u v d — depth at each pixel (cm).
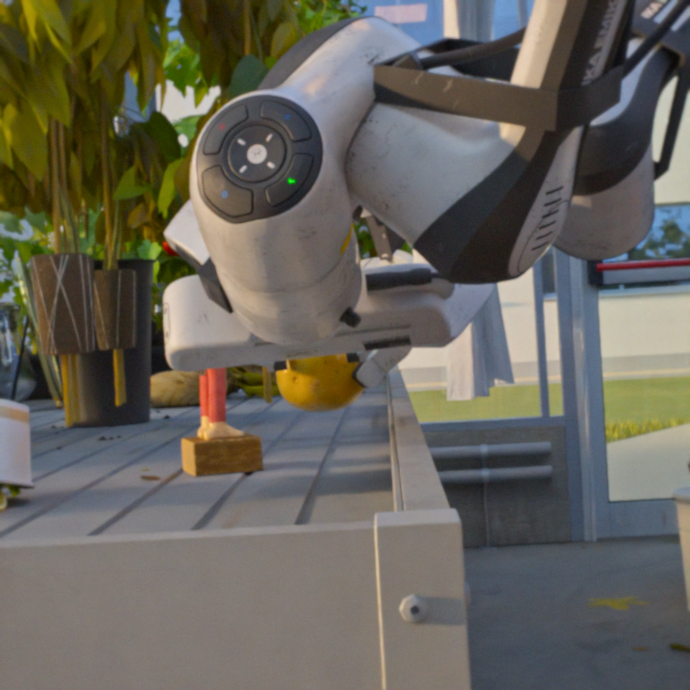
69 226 128.0
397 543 47.7
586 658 329.0
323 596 48.0
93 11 124.0
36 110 122.2
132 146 163.0
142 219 159.4
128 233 188.8
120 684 48.3
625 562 451.3
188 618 48.2
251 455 111.5
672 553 462.8
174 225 84.0
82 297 126.4
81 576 48.3
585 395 495.3
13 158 124.7
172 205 159.8
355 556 48.0
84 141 165.0
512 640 351.6
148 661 48.2
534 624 368.4
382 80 71.1
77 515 89.9
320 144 67.6
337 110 69.8
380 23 75.0
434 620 47.7
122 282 159.3
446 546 47.7
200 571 48.1
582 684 306.2
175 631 48.2
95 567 48.3
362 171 73.1
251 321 80.3
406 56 70.6
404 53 73.1
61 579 48.3
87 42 125.3
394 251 103.4
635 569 438.1
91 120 165.6
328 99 69.8
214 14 150.9
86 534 80.8
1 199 123.6
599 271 490.2
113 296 159.0
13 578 48.4
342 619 48.0
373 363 98.3
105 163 160.9
